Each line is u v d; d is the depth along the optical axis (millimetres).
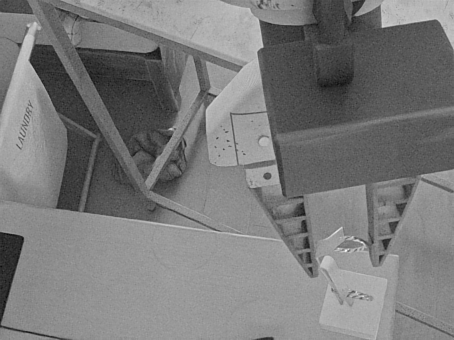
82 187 1892
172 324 661
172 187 1871
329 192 1830
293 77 203
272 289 670
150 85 2025
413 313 1539
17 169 1412
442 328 1518
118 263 693
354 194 1822
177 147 1856
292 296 665
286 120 191
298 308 659
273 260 683
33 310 677
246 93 288
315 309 657
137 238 704
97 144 1914
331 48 185
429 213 1782
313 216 1803
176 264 688
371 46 206
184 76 2030
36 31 1414
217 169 1885
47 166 1589
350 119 188
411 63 199
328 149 192
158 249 697
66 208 1867
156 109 1986
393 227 352
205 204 1841
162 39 859
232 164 307
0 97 1686
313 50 190
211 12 843
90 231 711
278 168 199
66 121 1826
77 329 665
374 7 257
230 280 677
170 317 664
